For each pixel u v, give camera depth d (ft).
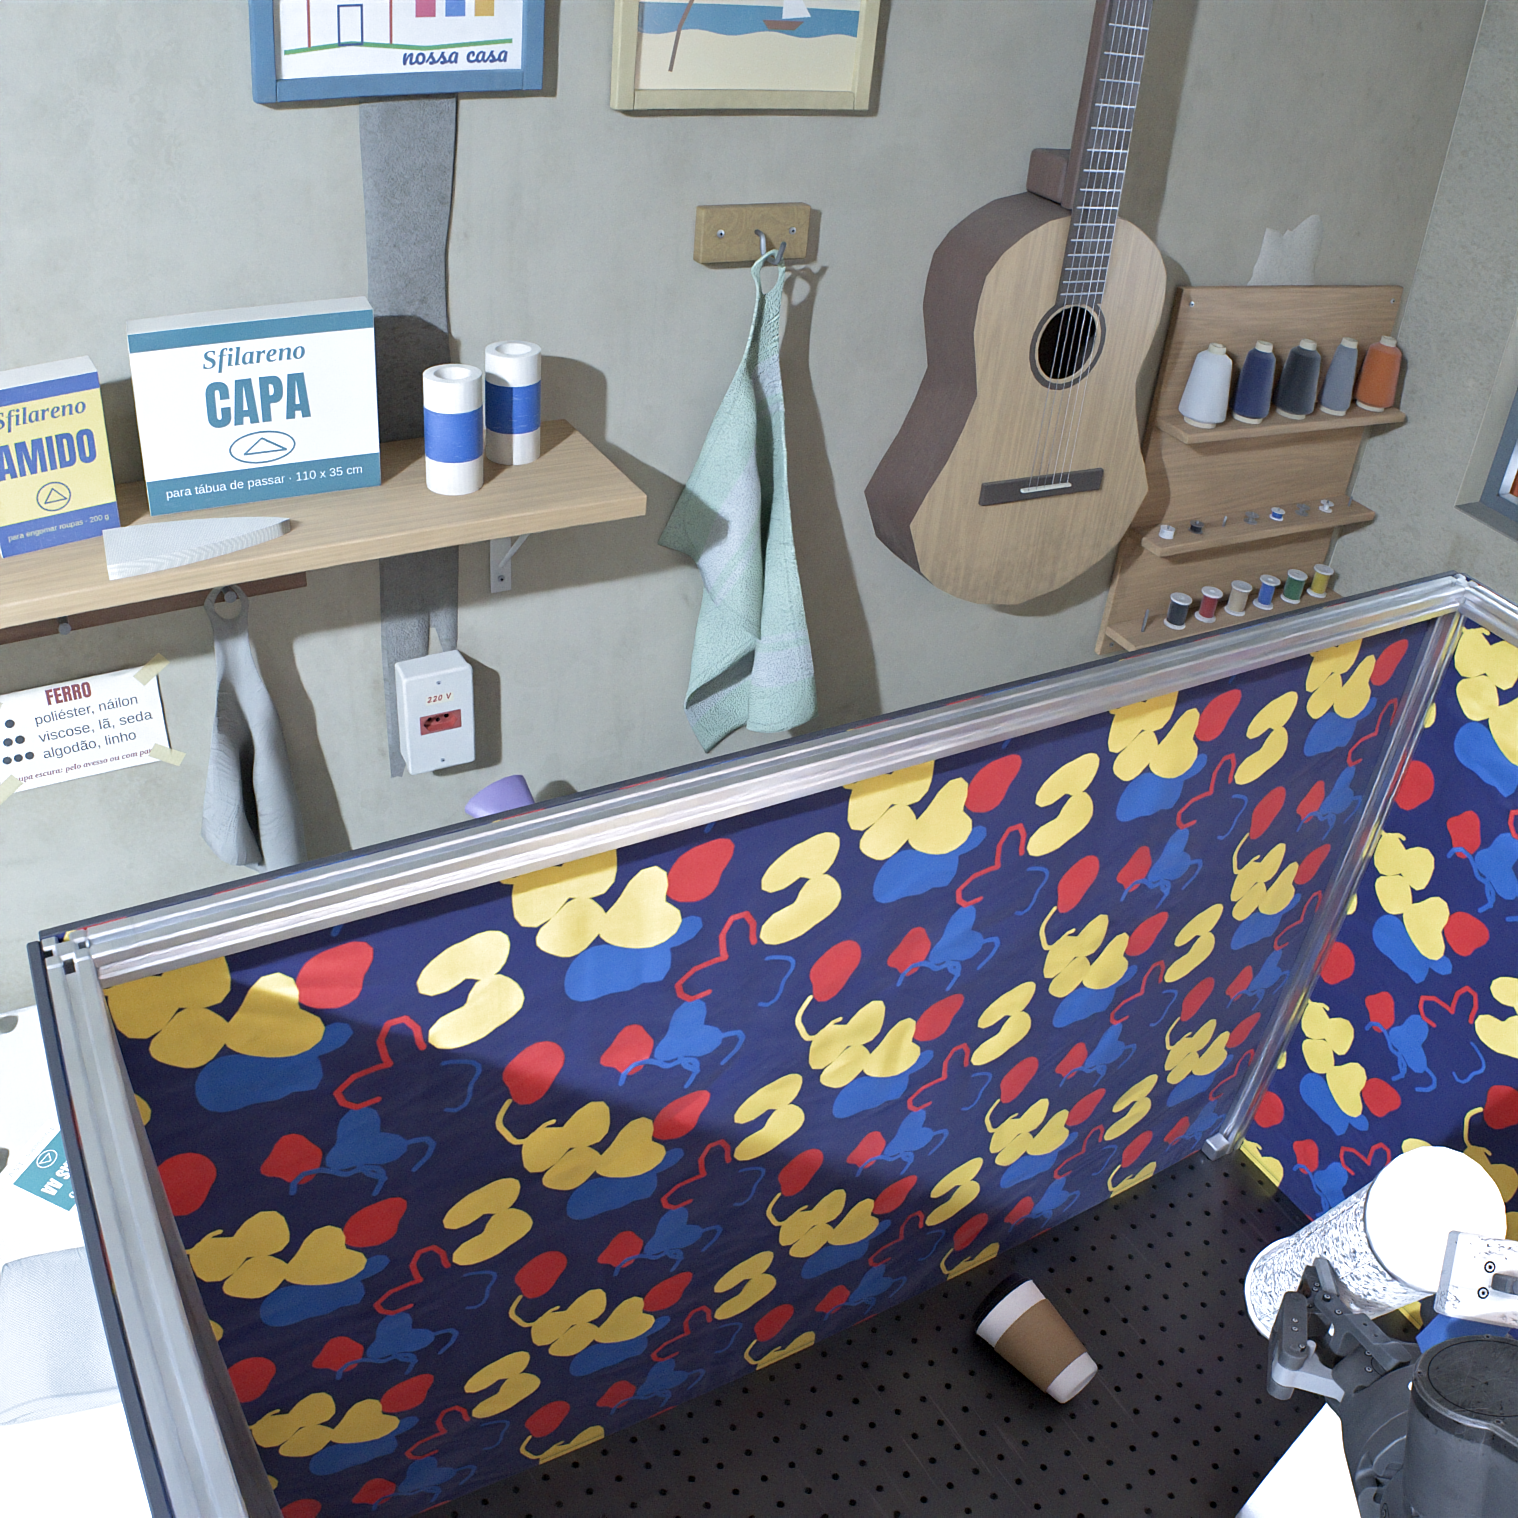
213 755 4.119
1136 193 4.913
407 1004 2.185
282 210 3.563
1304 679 3.032
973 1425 3.458
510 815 2.084
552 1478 3.254
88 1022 1.659
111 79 3.149
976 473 4.886
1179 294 5.242
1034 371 4.747
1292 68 4.913
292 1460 2.747
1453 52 5.257
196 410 3.465
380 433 4.065
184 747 4.334
